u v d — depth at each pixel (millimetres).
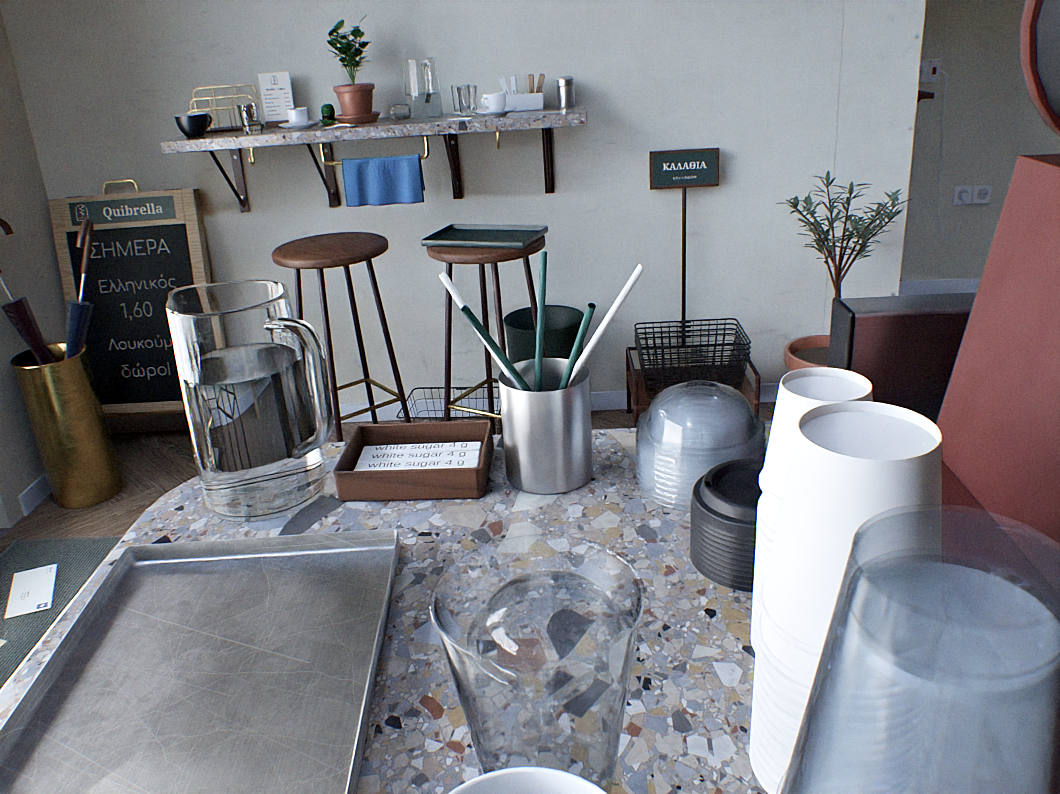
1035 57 521
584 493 690
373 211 2870
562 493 692
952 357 694
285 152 2799
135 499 2721
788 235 2875
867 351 694
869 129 2735
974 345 592
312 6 2623
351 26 2645
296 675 510
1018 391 533
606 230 2881
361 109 2589
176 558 632
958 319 682
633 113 2732
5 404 2599
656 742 448
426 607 566
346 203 2612
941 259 4058
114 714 487
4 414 2592
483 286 2579
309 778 438
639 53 2661
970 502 566
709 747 442
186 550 629
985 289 584
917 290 4108
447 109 2738
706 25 2625
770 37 2634
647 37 2642
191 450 3028
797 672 374
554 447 673
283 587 594
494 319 3010
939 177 3891
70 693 505
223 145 2520
